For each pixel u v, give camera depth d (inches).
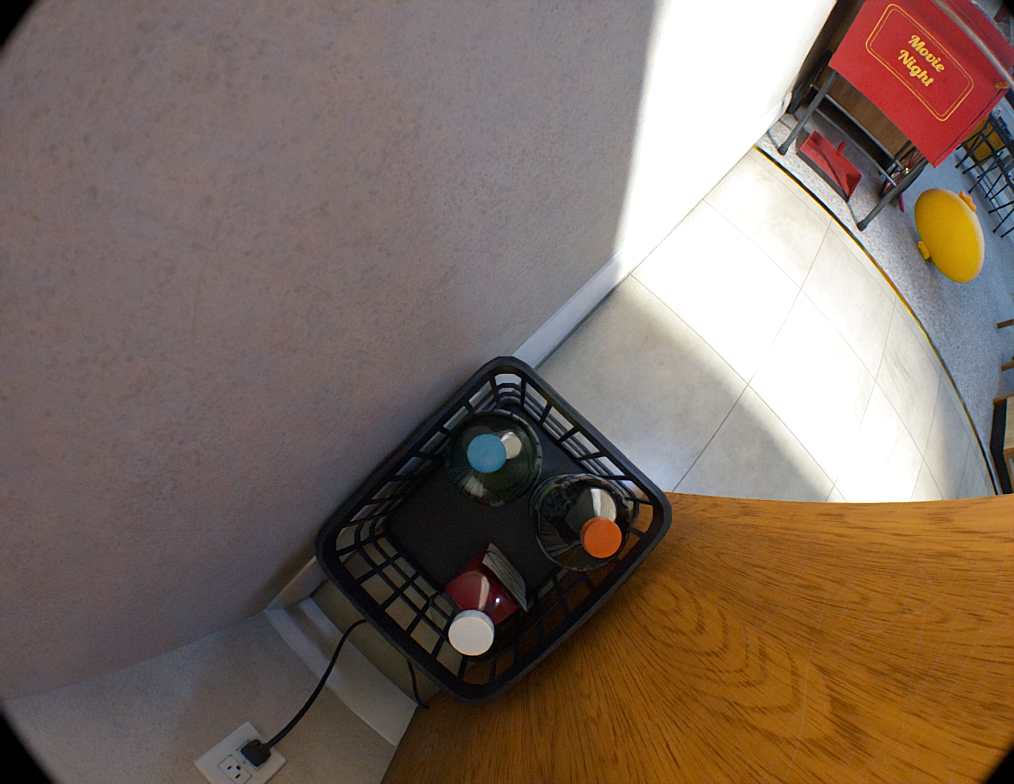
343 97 3.47
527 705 11.41
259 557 11.34
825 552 6.43
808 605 5.69
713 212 29.38
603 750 6.51
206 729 6.65
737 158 30.29
